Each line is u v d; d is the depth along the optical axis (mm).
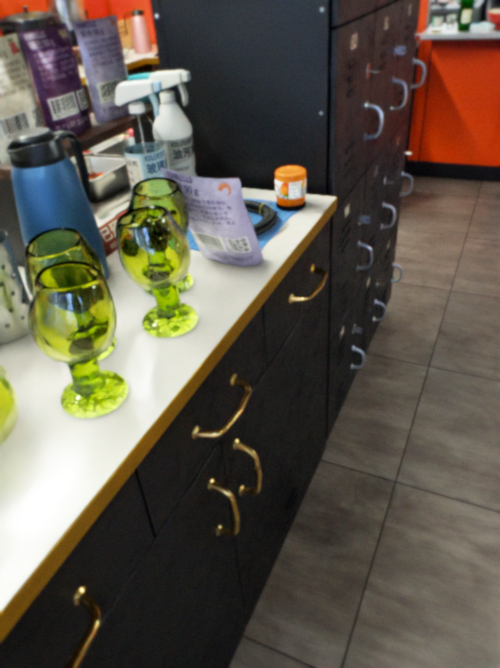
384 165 1698
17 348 801
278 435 1175
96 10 3922
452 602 1337
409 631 1288
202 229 907
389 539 1491
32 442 639
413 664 1228
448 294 2487
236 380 867
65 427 656
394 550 1463
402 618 1314
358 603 1352
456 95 3381
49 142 798
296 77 1117
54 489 579
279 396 1126
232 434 923
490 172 3545
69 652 598
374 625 1305
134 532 679
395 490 1622
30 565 507
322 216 1123
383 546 1475
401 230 3069
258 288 894
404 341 2220
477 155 3524
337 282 1434
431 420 1847
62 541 531
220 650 1096
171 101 1118
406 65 1710
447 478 1644
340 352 1631
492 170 3533
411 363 2102
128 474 620
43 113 1075
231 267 961
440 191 3498
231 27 1116
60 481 587
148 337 801
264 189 1296
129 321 840
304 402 1323
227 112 1226
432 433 1798
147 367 742
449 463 1690
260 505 1154
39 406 691
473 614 1309
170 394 692
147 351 772
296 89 1131
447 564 1419
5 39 956
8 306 789
